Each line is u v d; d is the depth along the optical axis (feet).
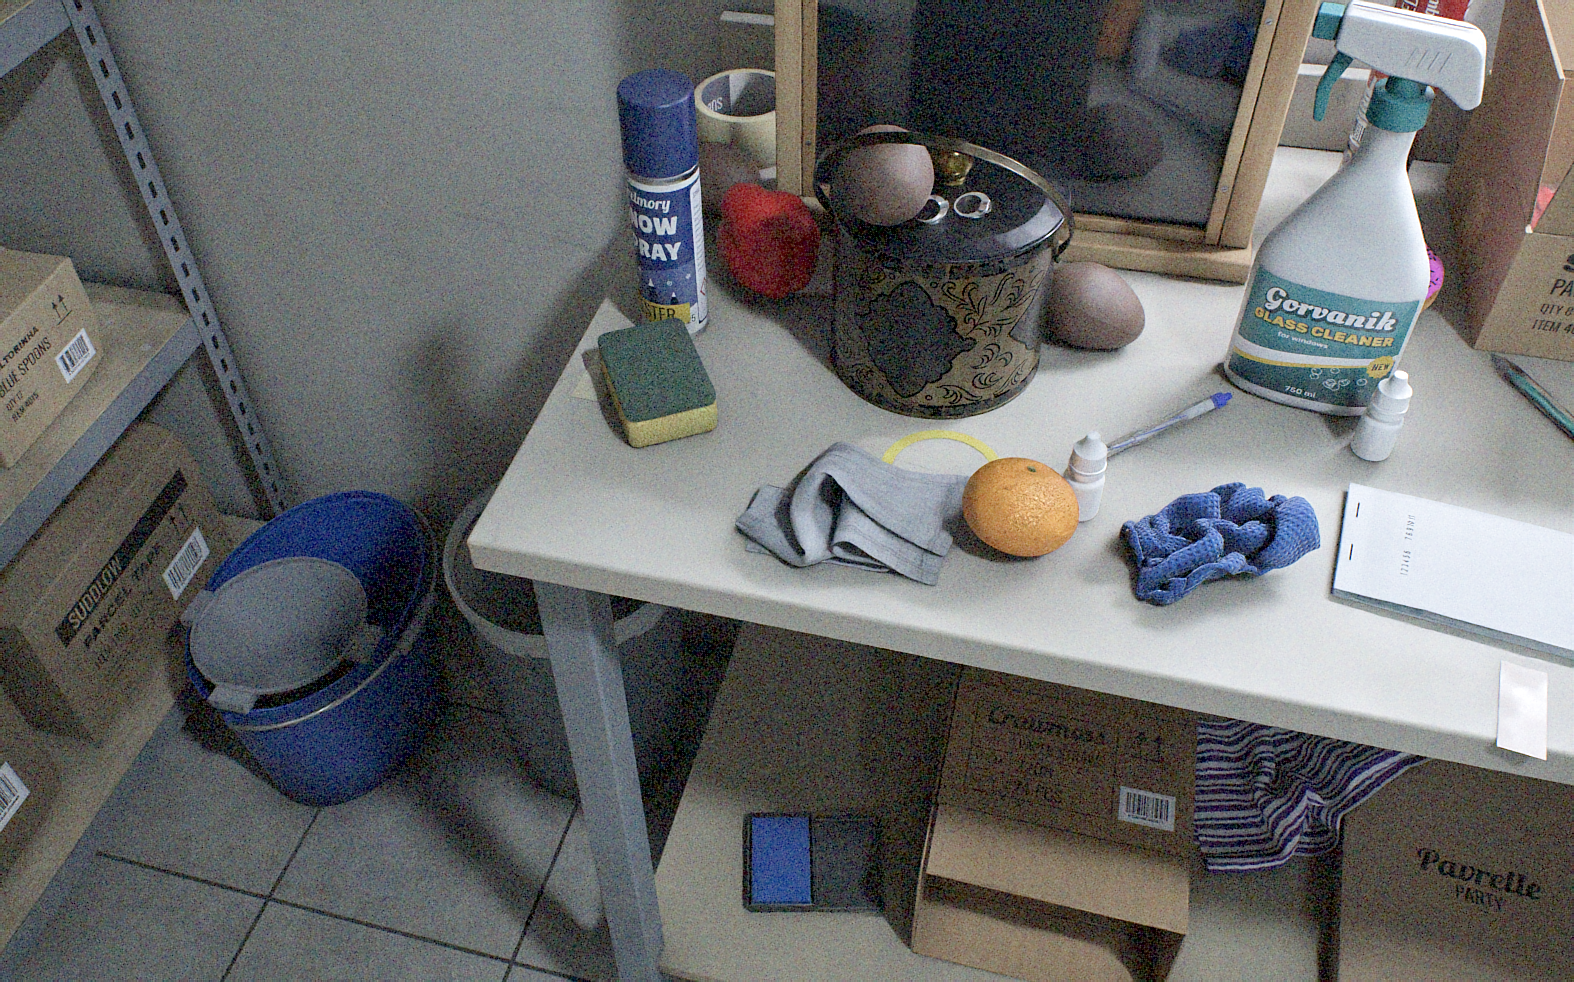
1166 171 3.317
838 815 4.791
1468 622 2.536
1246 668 2.501
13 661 5.271
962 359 2.897
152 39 4.687
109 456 5.734
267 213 5.125
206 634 5.330
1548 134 2.763
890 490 2.803
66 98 4.994
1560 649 2.487
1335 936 4.379
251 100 4.757
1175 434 2.957
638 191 2.962
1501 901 4.363
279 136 4.839
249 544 5.719
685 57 4.160
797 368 3.164
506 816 5.681
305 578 5.561
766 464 2.934
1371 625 2.563
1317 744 4.853
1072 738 4.377
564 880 5.461
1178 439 2.945
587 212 4.692
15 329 4.733
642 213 2.999
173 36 4.653
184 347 5.418
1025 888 4.011
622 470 2.936
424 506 6.166
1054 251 2.858
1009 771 4.297
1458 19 3.077
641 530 2.804
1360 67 3.627
